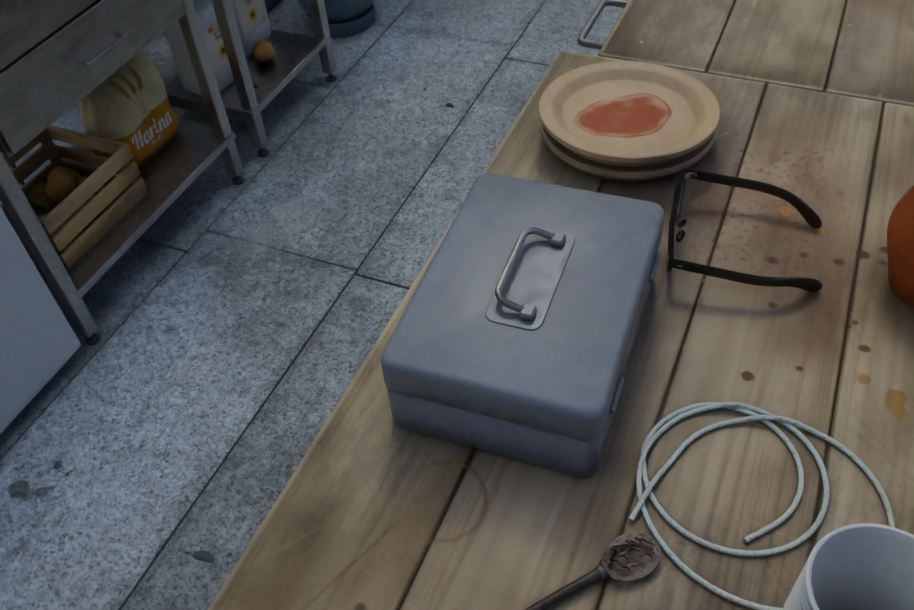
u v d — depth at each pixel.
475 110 2.586
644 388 0.742
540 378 0.642
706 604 0.609
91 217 1.992
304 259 2.186
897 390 0.723
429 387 0.663
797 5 1.167
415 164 2.424
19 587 1.617
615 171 0.910
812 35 1.113
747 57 1.088
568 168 0.955
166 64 2.575
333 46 2.897
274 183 2.407
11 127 1.638
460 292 0.709
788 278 0.783
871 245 0.842
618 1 1.227
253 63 2.546
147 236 2.287
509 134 1.006
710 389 0.736
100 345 2.027
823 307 0.791
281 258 2.194
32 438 1.854
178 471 1.771
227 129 2.288
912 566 0.483
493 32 2.893
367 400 0.753
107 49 1.764
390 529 0.665
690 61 1.090
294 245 2.224
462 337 0.675
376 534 0.663
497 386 0.640
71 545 1.670
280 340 2.001
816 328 0.775
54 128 2.108
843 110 0.995
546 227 0.757
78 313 1.948
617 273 0.712
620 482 0.680
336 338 1.994
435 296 0.708
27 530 1.700
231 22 2.190
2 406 1.794
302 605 0.628
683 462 0.689
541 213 0.770
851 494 0.660
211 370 1.952
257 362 1.960
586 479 0.684
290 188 2.387
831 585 0.516
